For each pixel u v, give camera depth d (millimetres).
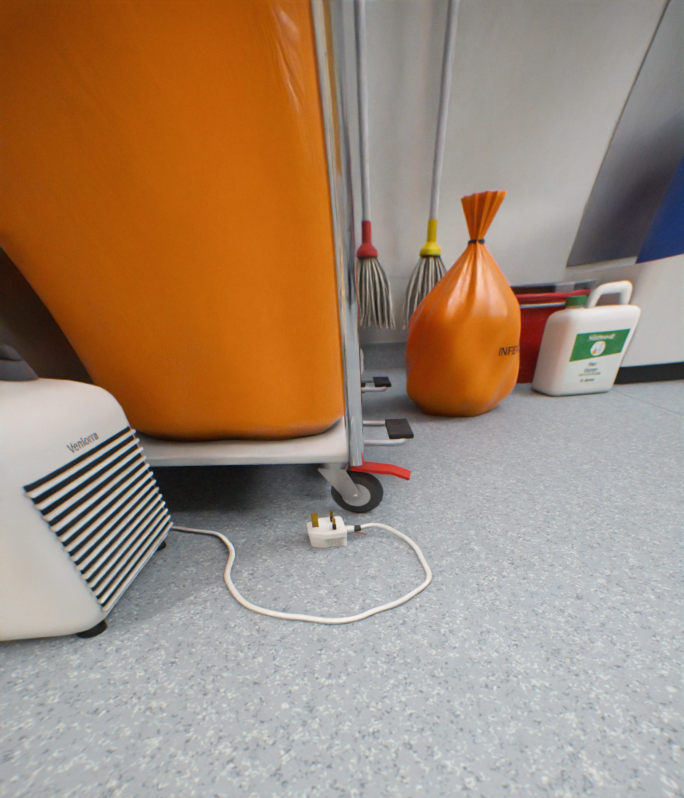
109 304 468
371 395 1307
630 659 379
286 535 572
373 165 1374
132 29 394
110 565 401
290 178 426
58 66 404
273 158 418
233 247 440
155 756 307
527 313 1283
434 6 1293
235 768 297
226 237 437
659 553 525
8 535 318
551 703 340
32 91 409
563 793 283
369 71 1313
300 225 443
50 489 337
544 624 417
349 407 502
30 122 415
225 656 385
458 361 961
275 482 731
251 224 433
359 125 1294
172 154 414
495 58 1327
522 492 684
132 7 392
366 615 423
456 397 1006
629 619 423
